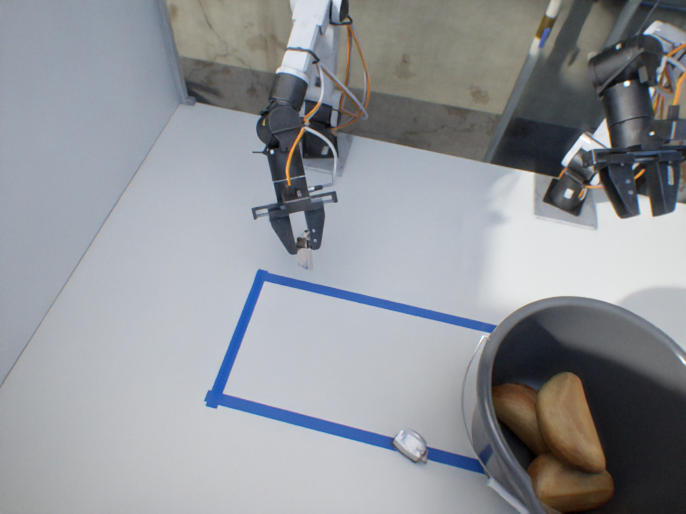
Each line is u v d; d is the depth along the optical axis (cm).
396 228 113.6
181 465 82.7
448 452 87.0
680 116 189.6
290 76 82.2
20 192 82.0
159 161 119.7
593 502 77.3
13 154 78.6
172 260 104.6
